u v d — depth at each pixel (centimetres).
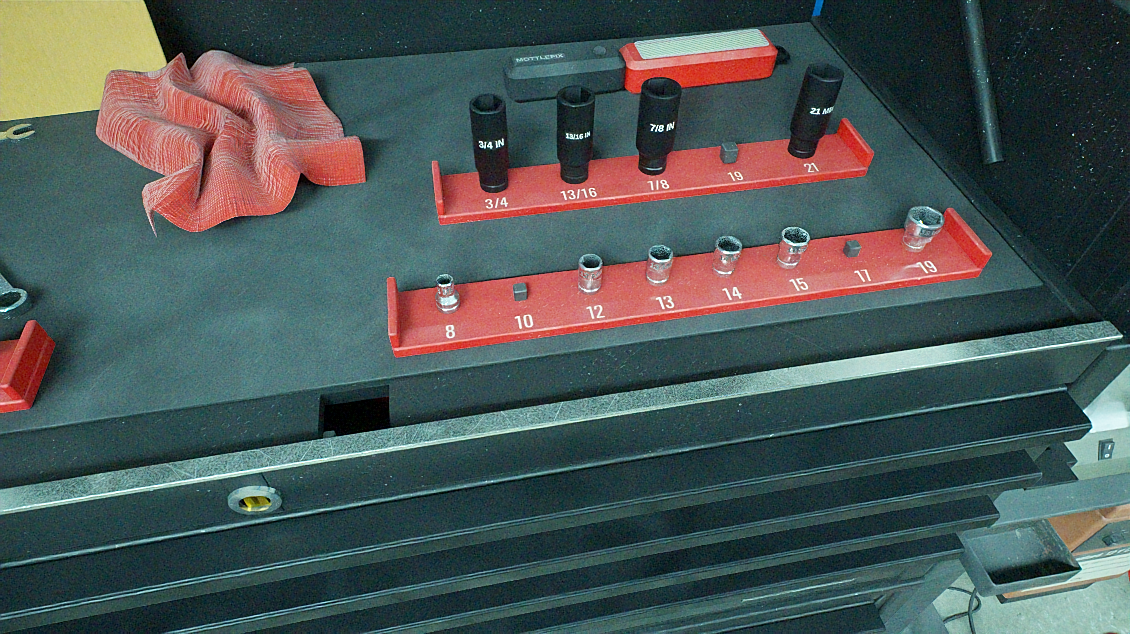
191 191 55.6
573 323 50.1
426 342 48.7
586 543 52.8
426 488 47.5
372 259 55.6
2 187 60.7
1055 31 53.3
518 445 45.5
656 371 49.0
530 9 76.3
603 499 47.4
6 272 54.0
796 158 63.7
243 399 46.8
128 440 44.8
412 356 49.2
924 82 67.9
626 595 64.6
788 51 78.7
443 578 50.9
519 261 55.7
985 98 57.9
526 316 50.4
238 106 64.9
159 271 54.4
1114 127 49.6
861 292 53.6
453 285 49.3
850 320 52.4
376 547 45.1
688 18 80.5
